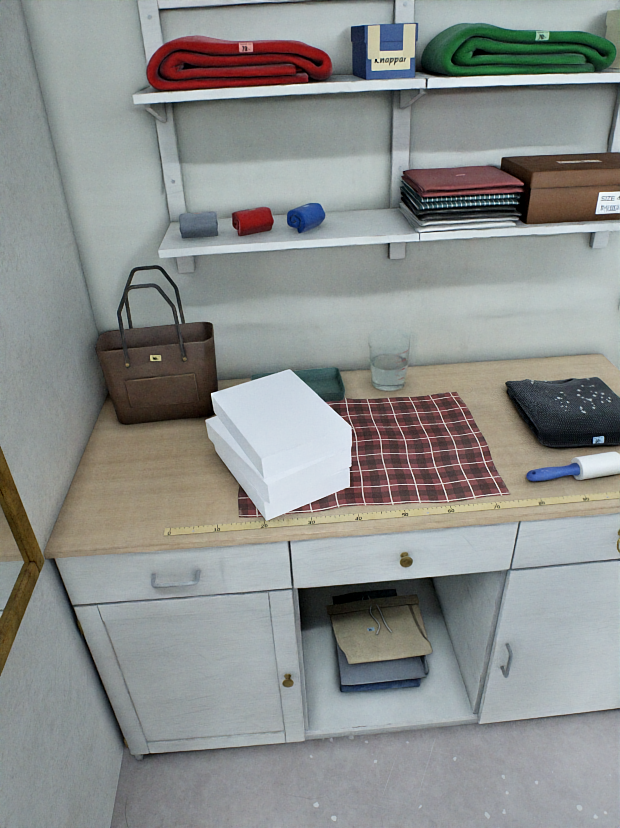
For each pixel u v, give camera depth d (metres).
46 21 1.337
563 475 1.354
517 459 1.448
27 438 1.217
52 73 1.394
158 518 1.326
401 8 1.355
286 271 1.693
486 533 1.322
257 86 1.214
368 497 1.354
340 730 1.731
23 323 1.236
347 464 1.348
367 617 1.953
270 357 1.832
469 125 1.520
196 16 1.355
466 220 1.401
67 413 1.455
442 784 1.655
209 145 1.505
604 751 1.705
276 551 1.307
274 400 1.407
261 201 1.587
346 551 1.321
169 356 1.548
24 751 1.085
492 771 1.678
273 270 1.689
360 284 1.728
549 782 1.642
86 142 1.480
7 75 1.221
